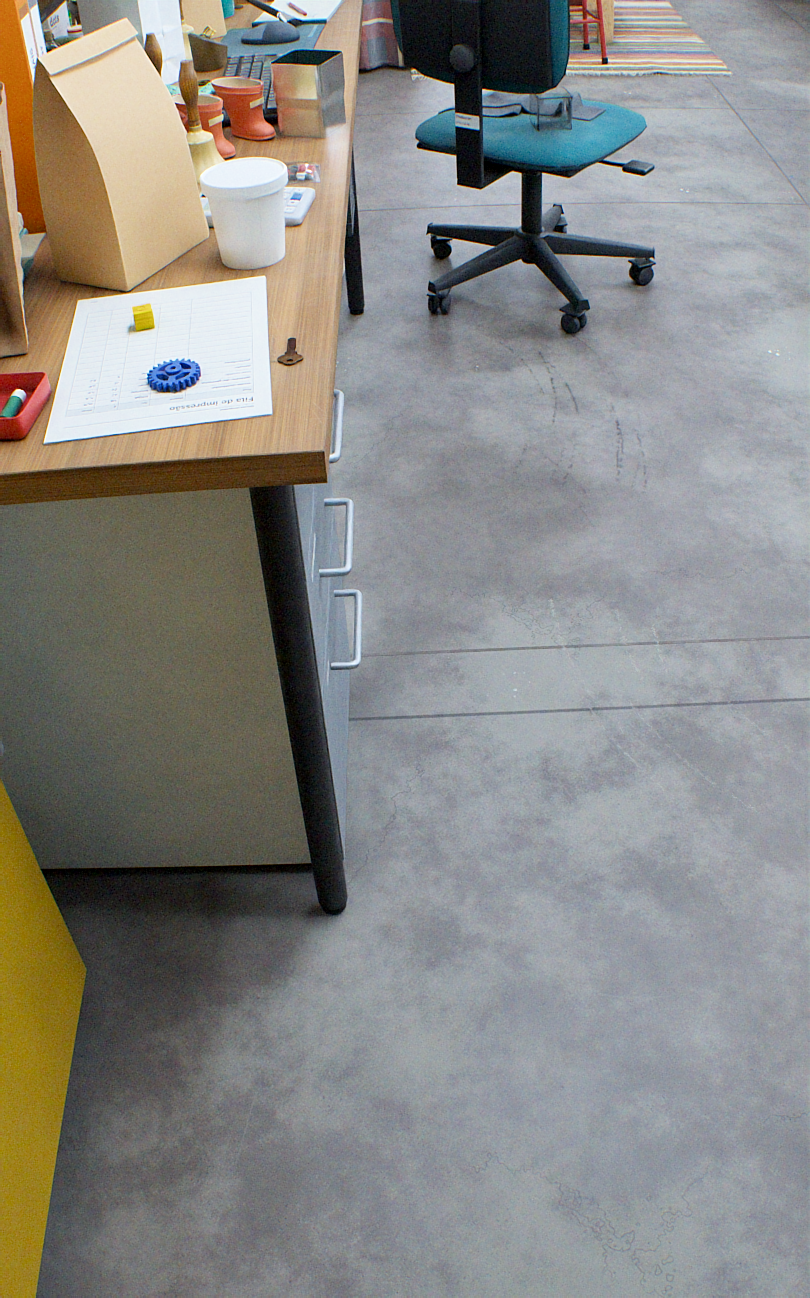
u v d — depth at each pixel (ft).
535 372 8.273
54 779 4.821
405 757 5.736
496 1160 4.259
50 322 4.002
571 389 8.088
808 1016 4.605
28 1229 3.730
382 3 13.477
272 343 3.768
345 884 5.021
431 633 6.356
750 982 4.742
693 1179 4.149
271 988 4.848
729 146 11.667
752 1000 4.680
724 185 10.839
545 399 8.004
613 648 6.209
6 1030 3.733
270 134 5.244
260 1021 4.737
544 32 6.992
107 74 3.826
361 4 7.294
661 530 6.910
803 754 5.617
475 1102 4.438
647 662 6.123
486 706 5.953
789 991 4.696
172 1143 4.355
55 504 3.853
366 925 5.056
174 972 4.919
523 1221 4.079
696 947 4.883
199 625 4.242
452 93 13.202
